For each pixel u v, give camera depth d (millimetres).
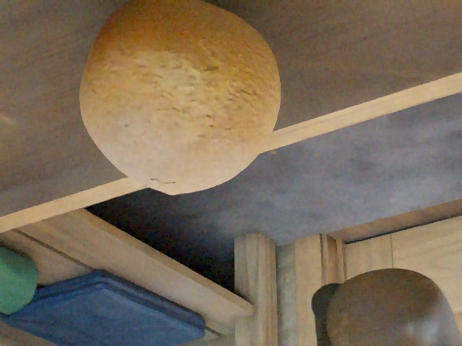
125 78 164
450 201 2319
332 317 121
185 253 2514
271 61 172
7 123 210
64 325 2272
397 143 2111
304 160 2162
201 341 2482
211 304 2304
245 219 2374
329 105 206
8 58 192
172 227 2402
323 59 193
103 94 167
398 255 2394
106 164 224
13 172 226
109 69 166
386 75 198
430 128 2066
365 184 2247
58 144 217
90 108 169
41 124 211
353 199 2301
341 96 203
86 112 171
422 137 2093
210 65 164
